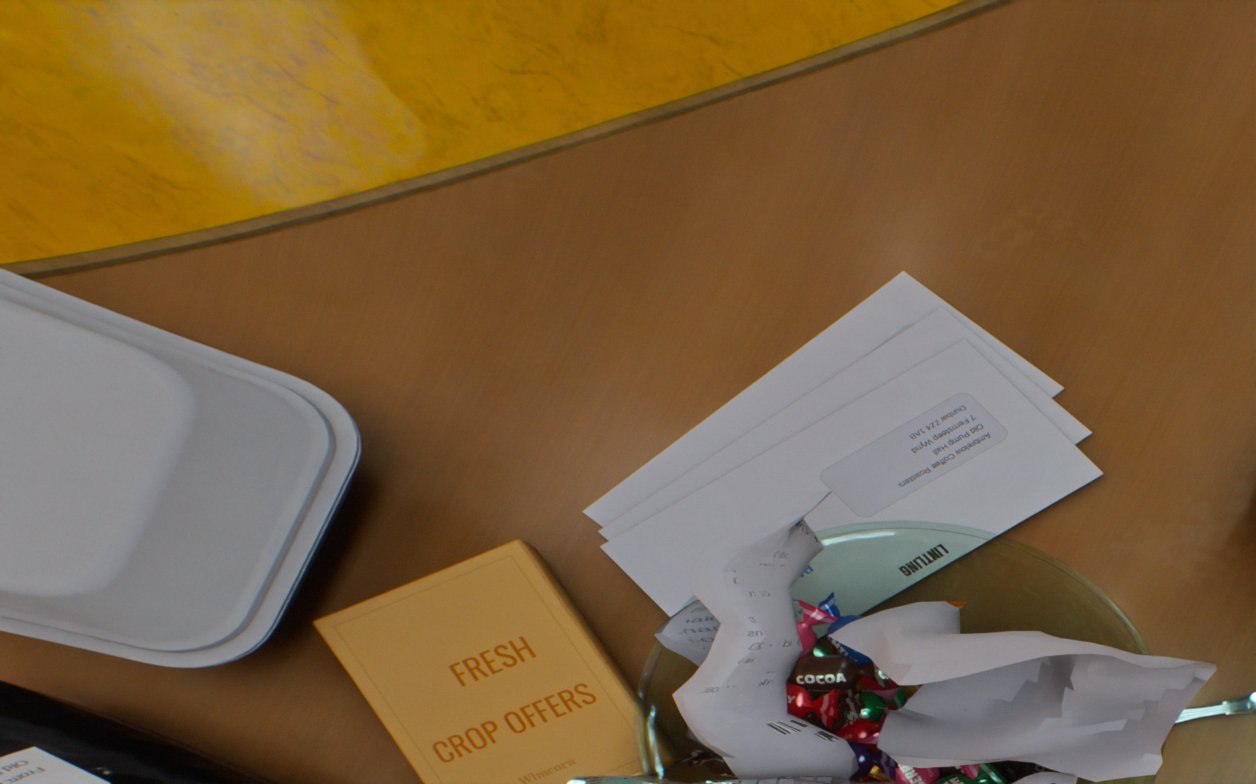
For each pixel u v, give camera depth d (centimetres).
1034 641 36.4
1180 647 49.2
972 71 50.5
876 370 49.6
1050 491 49.2
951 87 50.5
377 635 46.8
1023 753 39.8
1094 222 50.2
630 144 50.4
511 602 46.8
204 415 41.8
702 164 50.3
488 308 50.1
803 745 39.0
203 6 153.5
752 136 50.4
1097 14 50.6
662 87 153.6
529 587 46.9
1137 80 50.5
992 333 50.0
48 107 153.0
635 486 49.5
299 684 49.2
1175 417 49.8
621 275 50.1
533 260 50.2
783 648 38.5
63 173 152.7
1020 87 50.5
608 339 50.0
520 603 46.8
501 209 50.3
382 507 49.6
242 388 43.7
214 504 42.9
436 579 46.9
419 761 46.5
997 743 40.1
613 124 50.5
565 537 49.5
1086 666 37.2
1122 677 37.9
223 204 152.7
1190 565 49.4
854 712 42.7
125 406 41.4
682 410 49.8
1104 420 49.8
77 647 49.3
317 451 45.2
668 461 49.6
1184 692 38.7
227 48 153.4
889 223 50.2
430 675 46.7
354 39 153.6
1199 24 50.5
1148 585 49.4
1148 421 49.8
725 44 153.8
